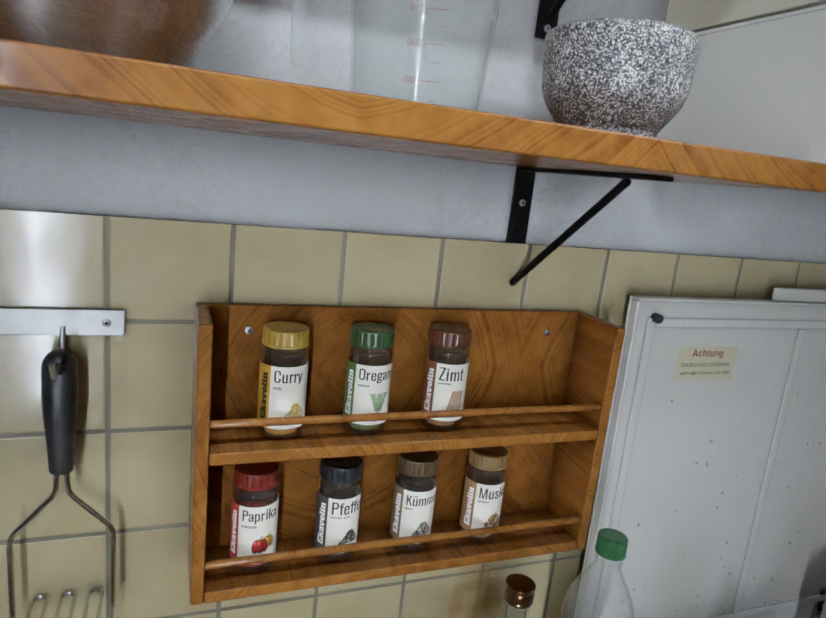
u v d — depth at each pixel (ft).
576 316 2.405
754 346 2.723
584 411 2.354
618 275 2.468
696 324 2.559
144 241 1.833
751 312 2.669
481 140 1.235
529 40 2.125
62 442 1.774
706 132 2.101
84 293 1.811
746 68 1.959
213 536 2.103
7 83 0.945
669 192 2.488
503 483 2.269
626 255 2.458
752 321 2.668
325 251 2.030
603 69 1.612
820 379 2.927
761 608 3.155
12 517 1.894
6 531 1.898
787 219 2.748
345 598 2.391
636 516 2.707
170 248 1.863
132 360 1.904
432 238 2.151
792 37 1.815
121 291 1.845
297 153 1.949
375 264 2.101
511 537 2.354
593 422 2.303
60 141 1.720
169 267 1.875
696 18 2.149
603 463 2.571
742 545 3.005
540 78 2.173
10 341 1.775
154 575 2.098
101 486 1.964
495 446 2.311
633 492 2.668
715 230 2.620
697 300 2.495
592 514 2.625
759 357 2.750
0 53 0.933
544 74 1.781
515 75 2.138
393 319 2.138
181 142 1.827
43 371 1.723
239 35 1.811
